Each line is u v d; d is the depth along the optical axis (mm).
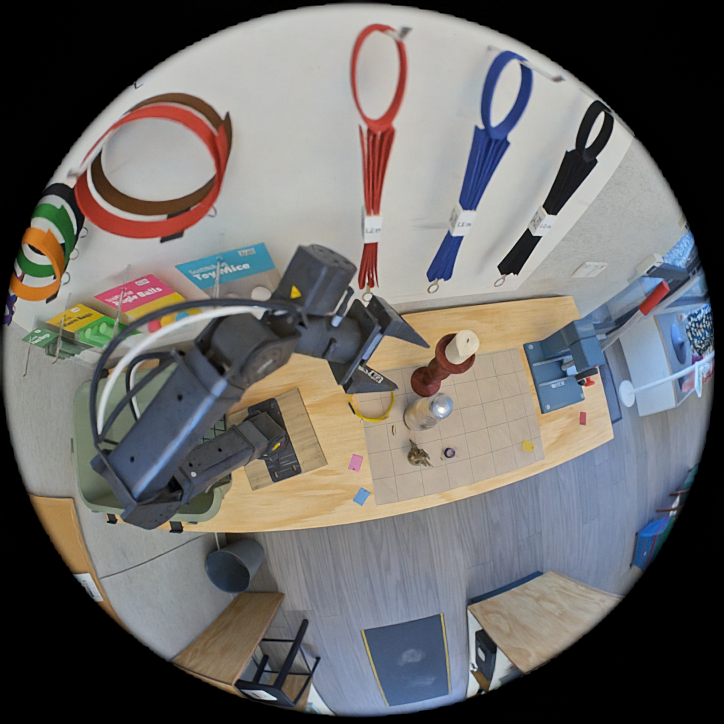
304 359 700
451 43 130
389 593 1246
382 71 171
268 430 501
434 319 733
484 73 163
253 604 1086
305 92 185
